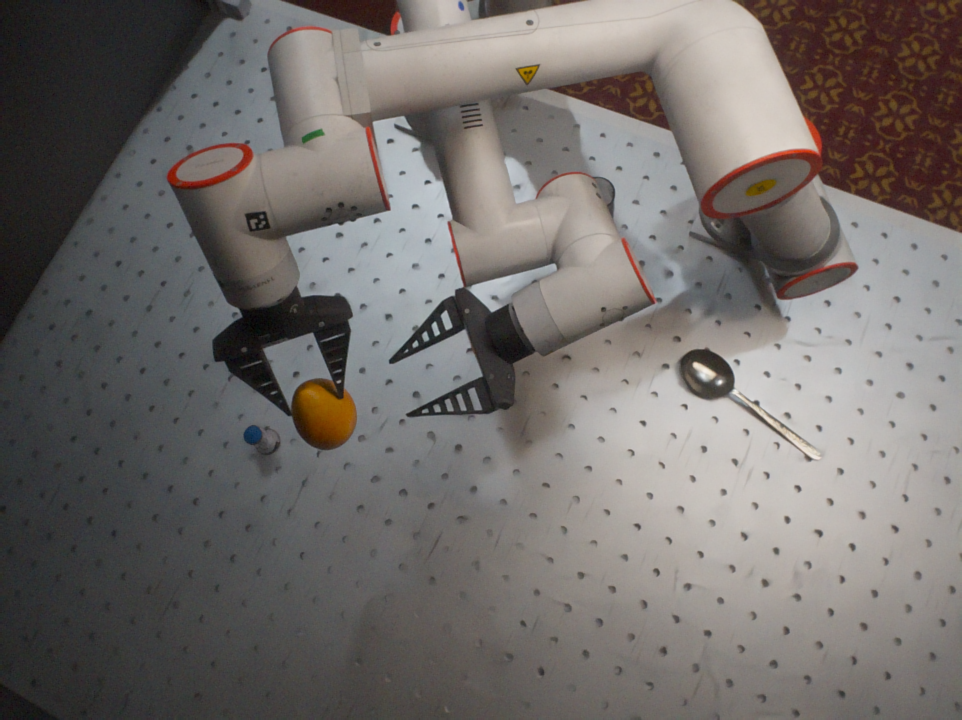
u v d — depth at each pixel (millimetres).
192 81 1460
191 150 1416
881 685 1068
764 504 1152
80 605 1195
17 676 1172
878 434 1166
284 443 1242
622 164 1332
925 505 1131
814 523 1138
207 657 1157
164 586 1192
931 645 1077
